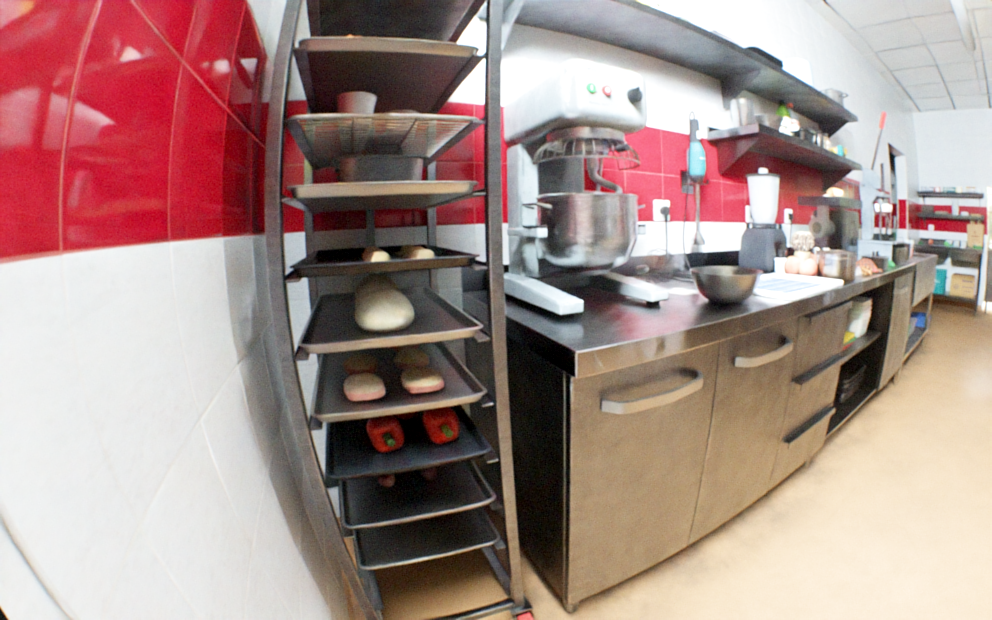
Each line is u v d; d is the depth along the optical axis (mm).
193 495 241
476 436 791
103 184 162
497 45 635
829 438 1598
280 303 518
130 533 120
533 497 879
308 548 609
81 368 125
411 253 856
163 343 259
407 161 653
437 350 1013
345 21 786
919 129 4005
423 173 1188
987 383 1577
